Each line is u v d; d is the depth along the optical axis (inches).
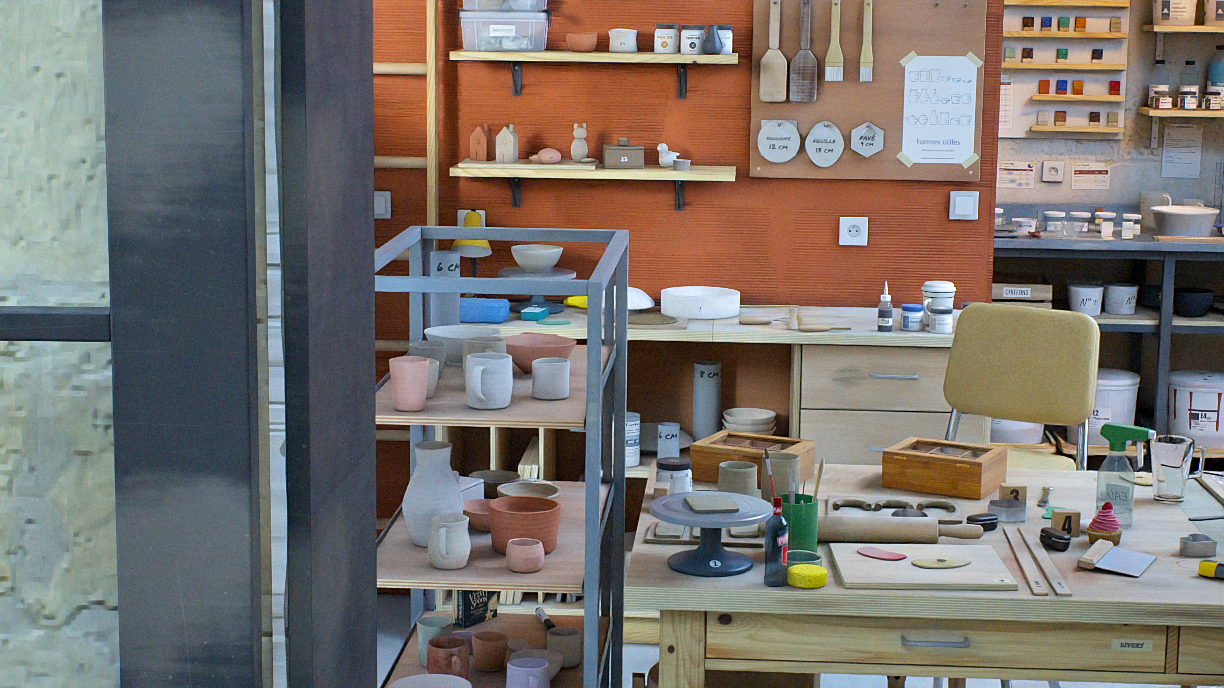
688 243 239.51
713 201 238.56
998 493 171.56
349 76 72.29
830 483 174.32
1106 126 327.56
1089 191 330.01
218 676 64.73
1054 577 146.28
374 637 79.81
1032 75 327.03
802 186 237.64
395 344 239.11
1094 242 305.84
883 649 144.98
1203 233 310.69
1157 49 325.47
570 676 163.59
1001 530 159.80
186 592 64.29
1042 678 144.58
